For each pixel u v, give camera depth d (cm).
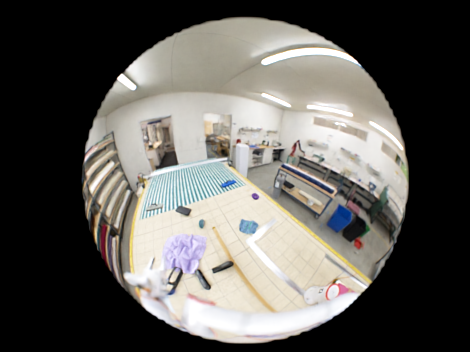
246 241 68.1
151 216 72.5
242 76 131.3
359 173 219.1
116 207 100.7
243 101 288.4
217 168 174.1
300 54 42.0
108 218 66.5
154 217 72.6
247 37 31.5
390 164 93.2
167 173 147.2
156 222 68.8
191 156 288.5
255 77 132.2
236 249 62.3
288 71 91.7
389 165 98.6
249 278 45.3
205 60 71.0
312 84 107.4
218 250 60.2
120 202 127.7
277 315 8.0
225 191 119.3
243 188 127.5
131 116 122.1
